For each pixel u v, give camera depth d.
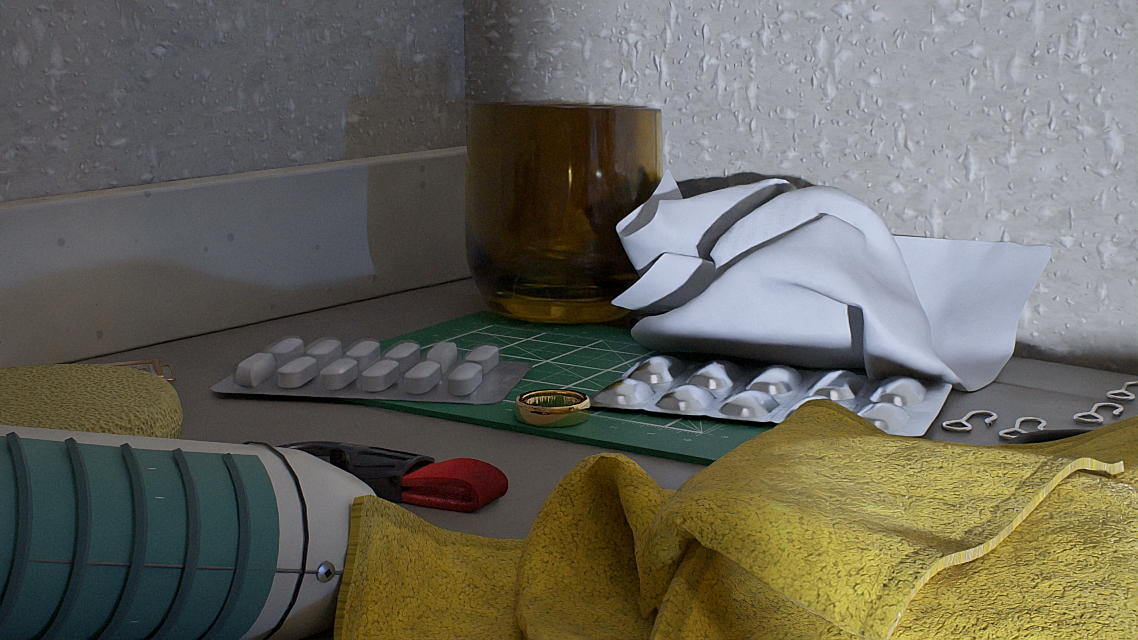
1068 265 0.538
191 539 0.275
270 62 0.625
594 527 0.325
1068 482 0.317
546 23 0.676
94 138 0.567
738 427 0.457
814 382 0.500
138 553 0.267
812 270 0.495
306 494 0.299
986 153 0.552
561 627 0.290
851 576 0.262
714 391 0.496
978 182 0.555
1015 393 0.501
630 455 0.438
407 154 0.679
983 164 0.553
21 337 0.534
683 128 0.637
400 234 0.670
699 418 0.467
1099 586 0.269
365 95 0.668
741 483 0.287
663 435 0.450
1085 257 0.534
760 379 0.496
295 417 0.480
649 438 0.447
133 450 0.279
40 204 0.534
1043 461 0.319
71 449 0.266
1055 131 0.533
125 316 0.567
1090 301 0.535
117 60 0.570
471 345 0.566
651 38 0.640
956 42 0.552
